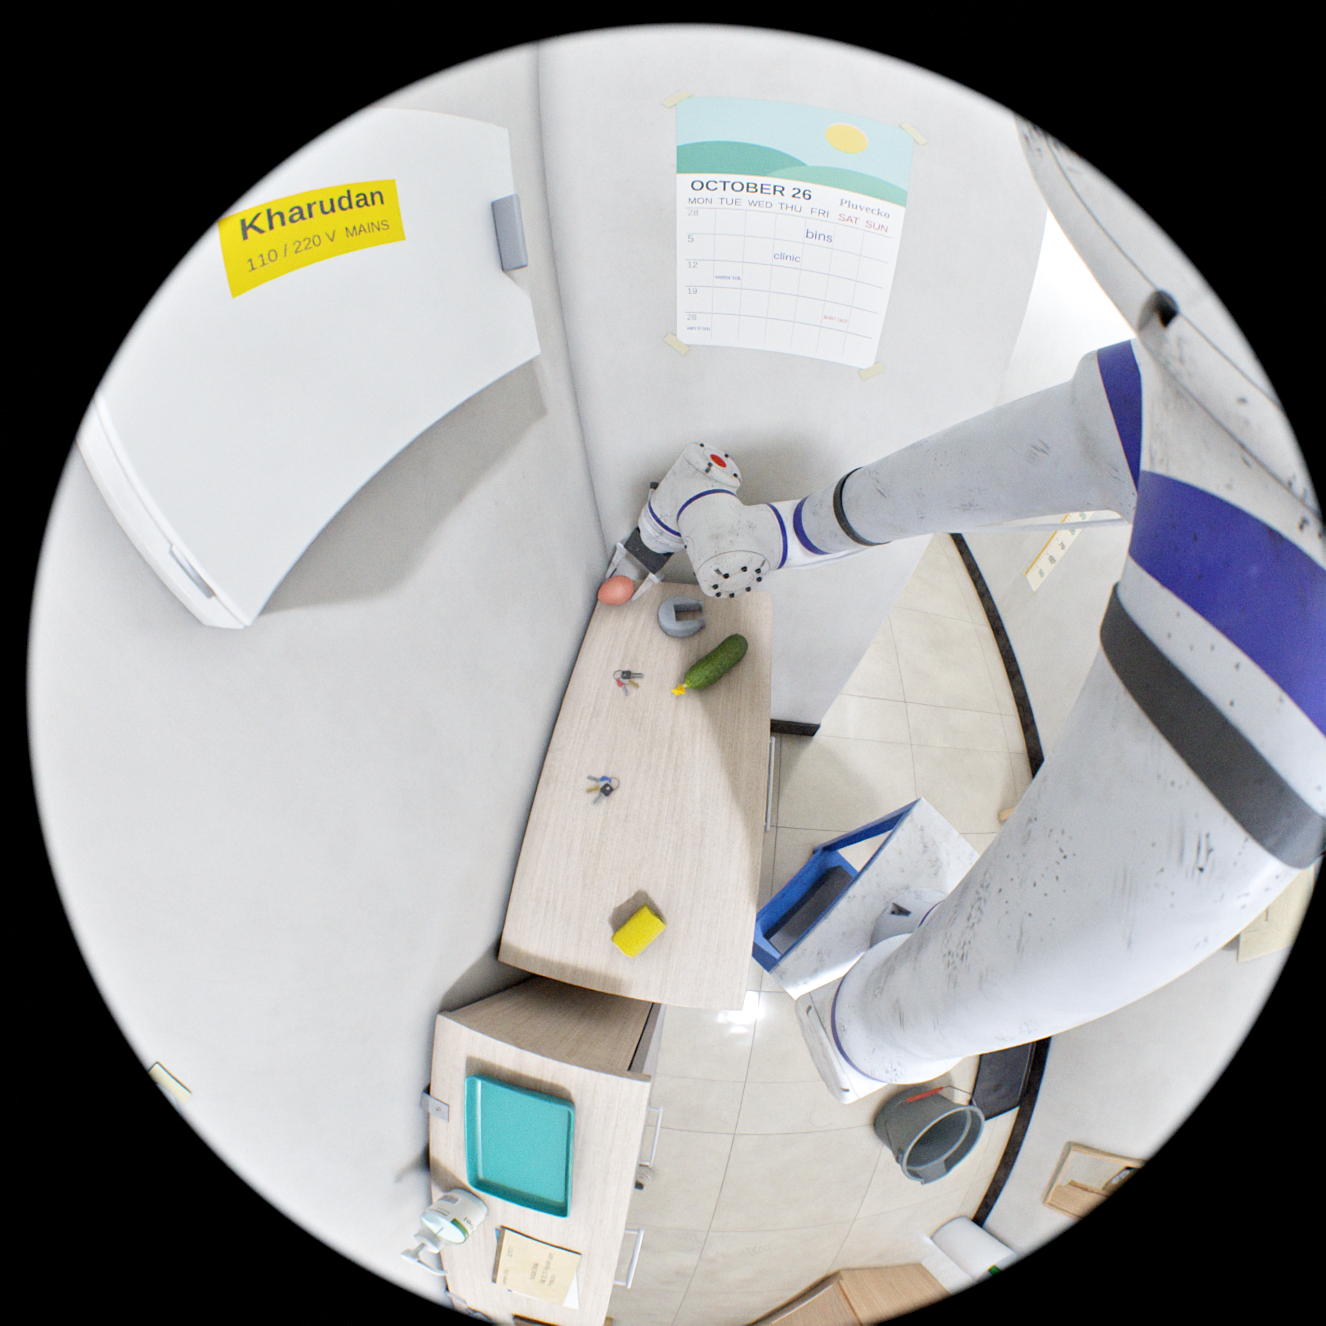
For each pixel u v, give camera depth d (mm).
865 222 212
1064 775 82
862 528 349
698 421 545
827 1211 446
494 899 467
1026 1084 587
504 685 480
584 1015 440
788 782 1409
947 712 1540
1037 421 129
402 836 292
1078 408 96
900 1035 170
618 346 439
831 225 231
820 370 433
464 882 396
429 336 136
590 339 429
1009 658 1625
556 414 473
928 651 1716
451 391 176
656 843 542
